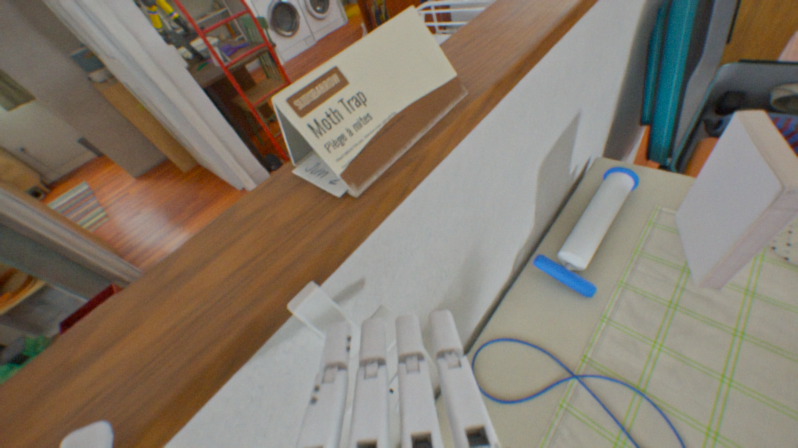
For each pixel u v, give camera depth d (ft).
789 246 1.359
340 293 0.666
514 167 1.138
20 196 5.778
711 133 2.629
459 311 1.263
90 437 0.387
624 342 1.295
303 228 0.625
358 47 0.658
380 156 0.672
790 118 2.393
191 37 9.999
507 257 1.487
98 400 0.483
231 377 0.520
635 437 1.096
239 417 0.580
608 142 2.350
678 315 1.308
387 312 0.782
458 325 1.317
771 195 0.961
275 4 12.944
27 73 7.625
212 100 6.688
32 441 0.466
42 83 7.851
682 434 1.070
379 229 0.686
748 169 1.069
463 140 0.810
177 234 7.175
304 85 0.600
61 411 0.488
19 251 4.560
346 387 0.476
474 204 1.000
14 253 4.431
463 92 0.794
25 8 7.268
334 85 0.629
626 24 1.546
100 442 0.384
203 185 8.414
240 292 0.555
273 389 0.621
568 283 1.455
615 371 1.238
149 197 8.797
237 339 0.500
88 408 0.479
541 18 0.997
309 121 0.601
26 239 4.961
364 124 0.657
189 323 0.538
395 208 0.681
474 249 1.140
